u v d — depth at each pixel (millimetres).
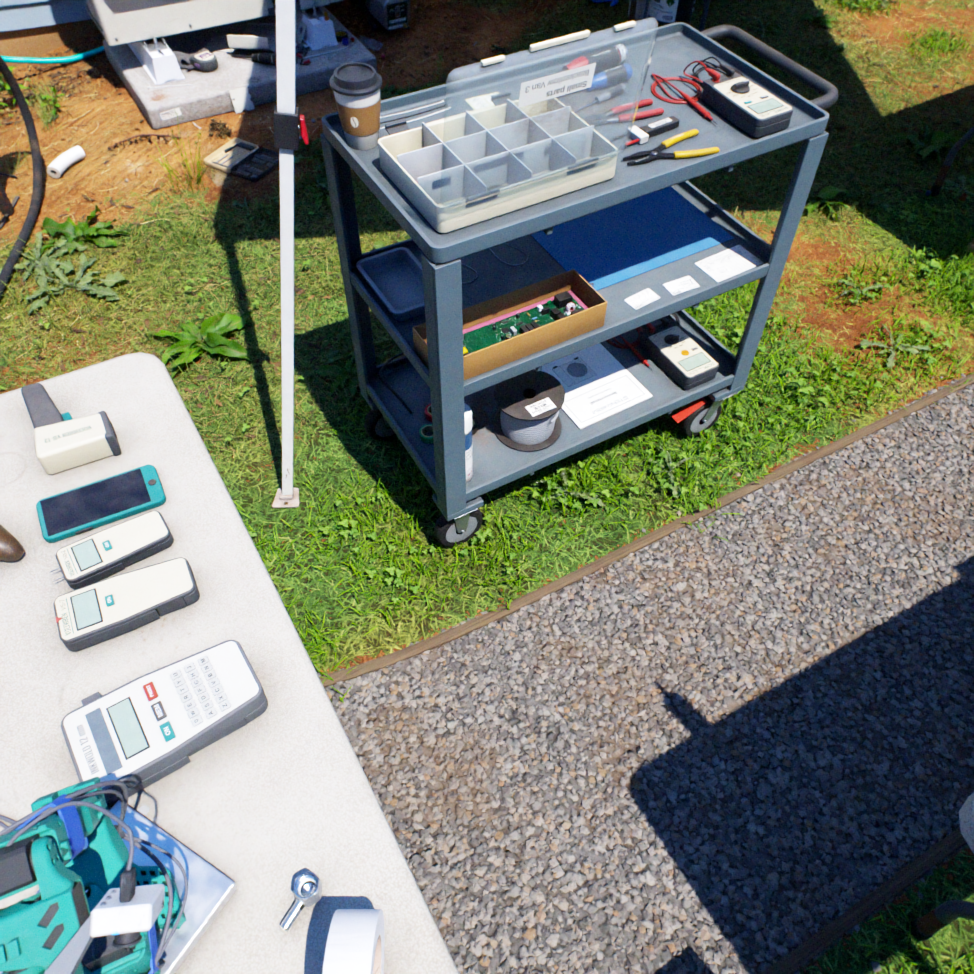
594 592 2018
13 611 1112
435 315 1498
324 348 2519
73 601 1085
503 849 1656
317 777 982
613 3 4003
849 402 2424
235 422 2332
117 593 1094
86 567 1123
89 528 1186
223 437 2302
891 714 1844
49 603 1120
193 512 1215
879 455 2305
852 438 2328
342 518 2123
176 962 854
